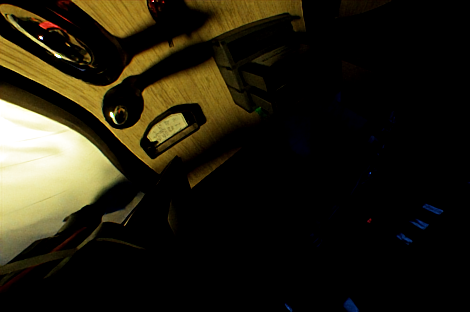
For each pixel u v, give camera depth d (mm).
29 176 231
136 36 166
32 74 147
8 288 182
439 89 4286
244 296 1587
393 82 1313
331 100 2373
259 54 243
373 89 1606
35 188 243
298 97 264
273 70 206
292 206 2125
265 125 439
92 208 309
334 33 1552
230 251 73
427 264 2719
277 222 2054
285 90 251
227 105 338
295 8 264
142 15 157
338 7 1319
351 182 3553
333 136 3194
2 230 263
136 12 154
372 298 2835
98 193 309
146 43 179
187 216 83
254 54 239
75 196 280
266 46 243
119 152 1048
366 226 3525
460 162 3594
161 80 233
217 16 210
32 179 234
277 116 445
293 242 1829
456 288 2573
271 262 1761
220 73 288
